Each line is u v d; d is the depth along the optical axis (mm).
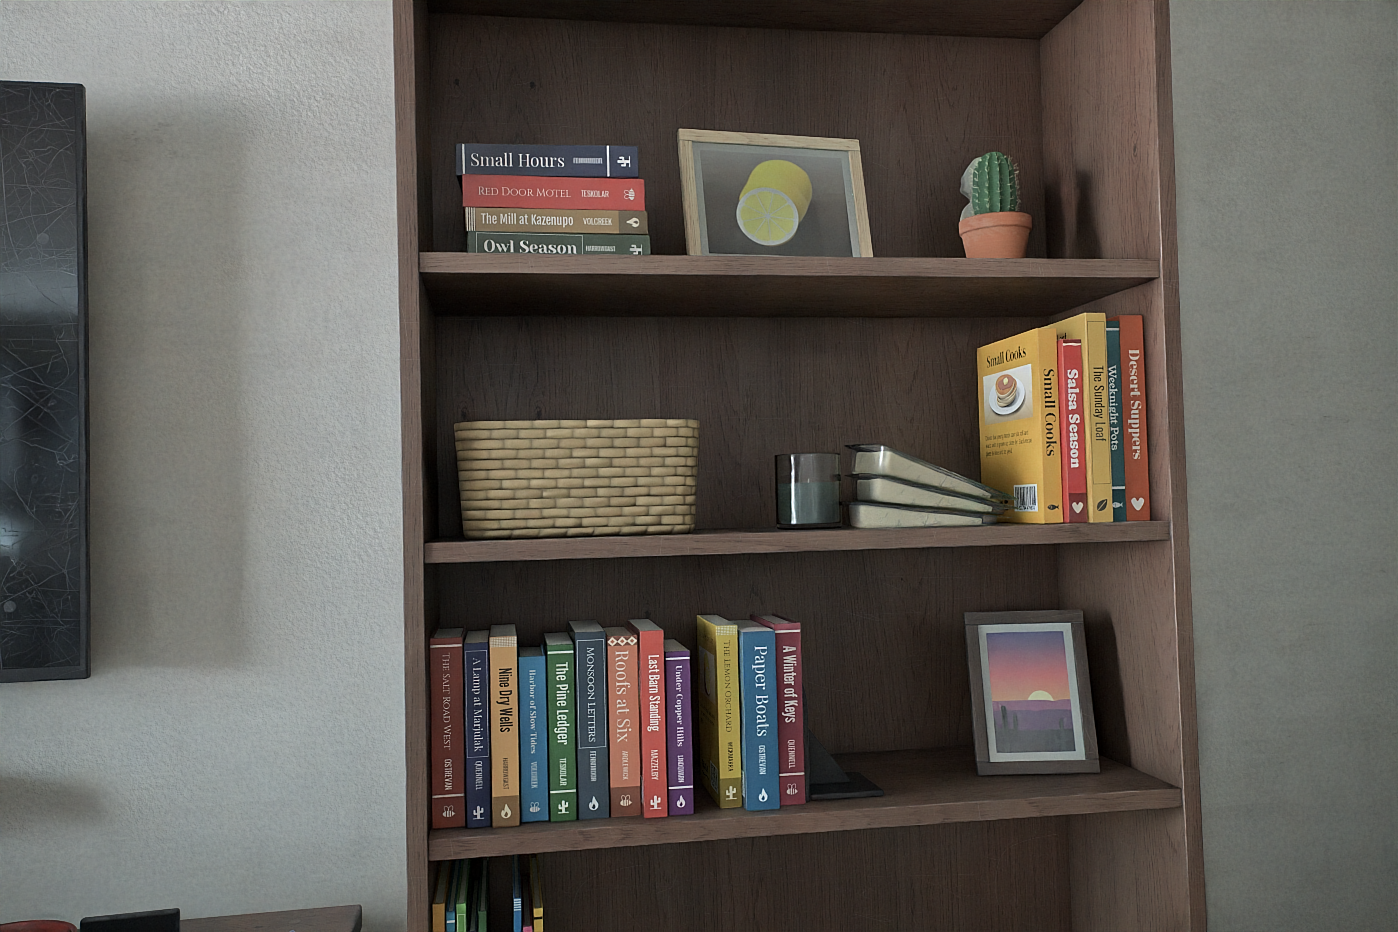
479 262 1267
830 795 1355
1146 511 1425
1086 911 1610
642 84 1598
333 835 1514
